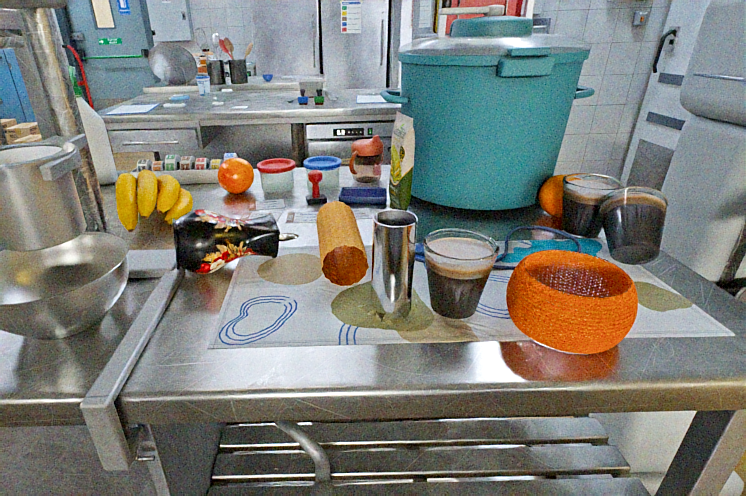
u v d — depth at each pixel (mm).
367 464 752
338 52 4654
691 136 885
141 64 5613
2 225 470
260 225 654
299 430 726
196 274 659
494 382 443
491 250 526
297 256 700
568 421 821
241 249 644
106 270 612
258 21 4519
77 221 513
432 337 508
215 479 743
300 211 875
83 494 601
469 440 792
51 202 478
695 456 550
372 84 4801
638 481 710
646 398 444
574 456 754
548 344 483
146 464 574
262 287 619
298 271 657
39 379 466
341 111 2298
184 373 468
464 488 708
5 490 597
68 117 561
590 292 546
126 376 458
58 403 445
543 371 455
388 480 992
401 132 762
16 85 5078
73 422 457
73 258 616
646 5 2782
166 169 1054
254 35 4578
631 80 2986
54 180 476
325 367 470
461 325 525
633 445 1104
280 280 635
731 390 439
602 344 458
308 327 532
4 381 465
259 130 3150
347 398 442
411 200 912
